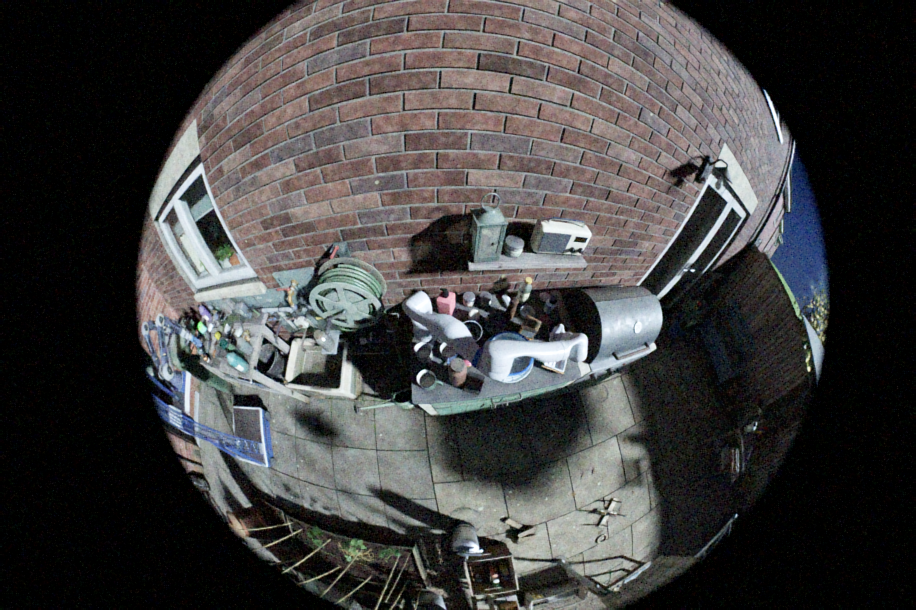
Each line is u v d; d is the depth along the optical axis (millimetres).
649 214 966
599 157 695
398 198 747
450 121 549
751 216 949
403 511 1014
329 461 1141
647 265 1386
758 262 1268
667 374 1959
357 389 1529
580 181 795
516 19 246
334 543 512
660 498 959
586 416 1678
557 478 1308
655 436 1480
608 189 829
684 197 859
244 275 834
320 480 987
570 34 276
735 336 1741
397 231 869
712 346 2007
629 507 995
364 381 1683
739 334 1691
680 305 2337
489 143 634
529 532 933
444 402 925
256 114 241
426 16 212
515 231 986
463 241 986
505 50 353
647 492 1063
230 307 835
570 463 1396
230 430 801
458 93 471
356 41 223
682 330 1974
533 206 883
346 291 816
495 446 1488
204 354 600
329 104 377
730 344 1779
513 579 509
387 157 606
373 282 912
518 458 1429
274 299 983
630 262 1315
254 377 806
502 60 384
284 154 440
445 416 1611
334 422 1384
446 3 176
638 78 367
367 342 1345
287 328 1262
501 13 226
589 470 1338
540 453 1461
